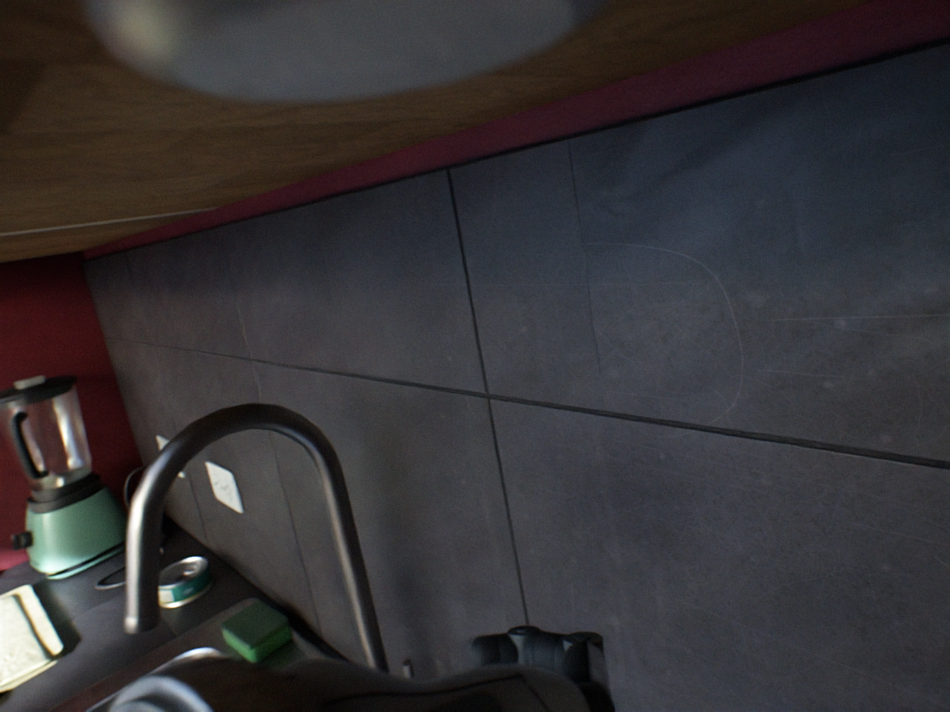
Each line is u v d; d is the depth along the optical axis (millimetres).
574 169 371
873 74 254
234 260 768
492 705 147
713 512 364
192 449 495
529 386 448
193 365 997
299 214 622
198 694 109
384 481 641
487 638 221
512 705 150
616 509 419
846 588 319
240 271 764
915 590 295
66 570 1210
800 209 287
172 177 421
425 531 608
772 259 302
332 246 592
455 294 480
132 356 1271
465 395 505
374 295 562
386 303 552
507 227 423
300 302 670
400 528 643
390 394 587
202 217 830
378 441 628
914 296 264
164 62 72
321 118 302
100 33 68
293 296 679
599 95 356
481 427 501
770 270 304
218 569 1155
